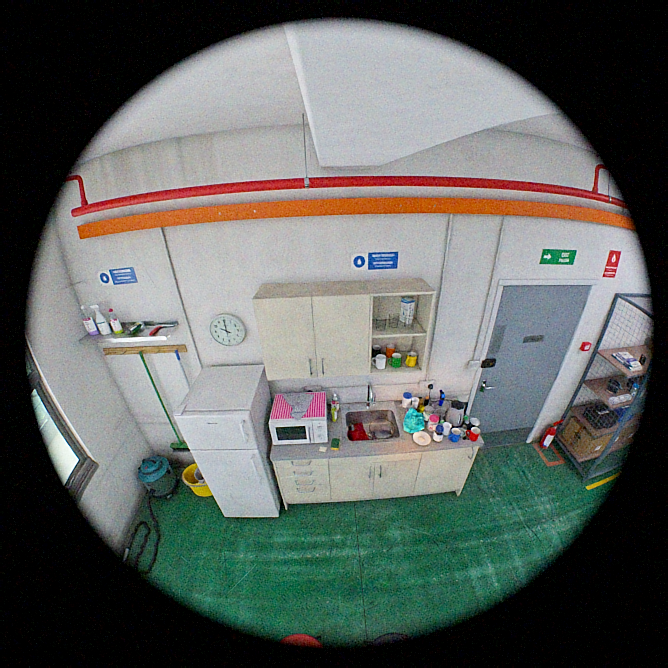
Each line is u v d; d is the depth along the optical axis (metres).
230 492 2.291
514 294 2.228
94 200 1.704
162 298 2.100
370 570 2.119
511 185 1.520
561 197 1.850
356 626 1.727
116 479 2.312
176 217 1.754
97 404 2.209
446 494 2.704
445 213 1.900
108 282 2.003
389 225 1.927
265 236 1.924
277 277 2.071
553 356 2.572
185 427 1.887
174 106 0.983
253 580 2.043
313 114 0.395
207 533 2.387
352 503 2.676
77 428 1.940
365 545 2.309
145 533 2.317
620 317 2.392
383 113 0.397
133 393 2.547
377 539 2.352
